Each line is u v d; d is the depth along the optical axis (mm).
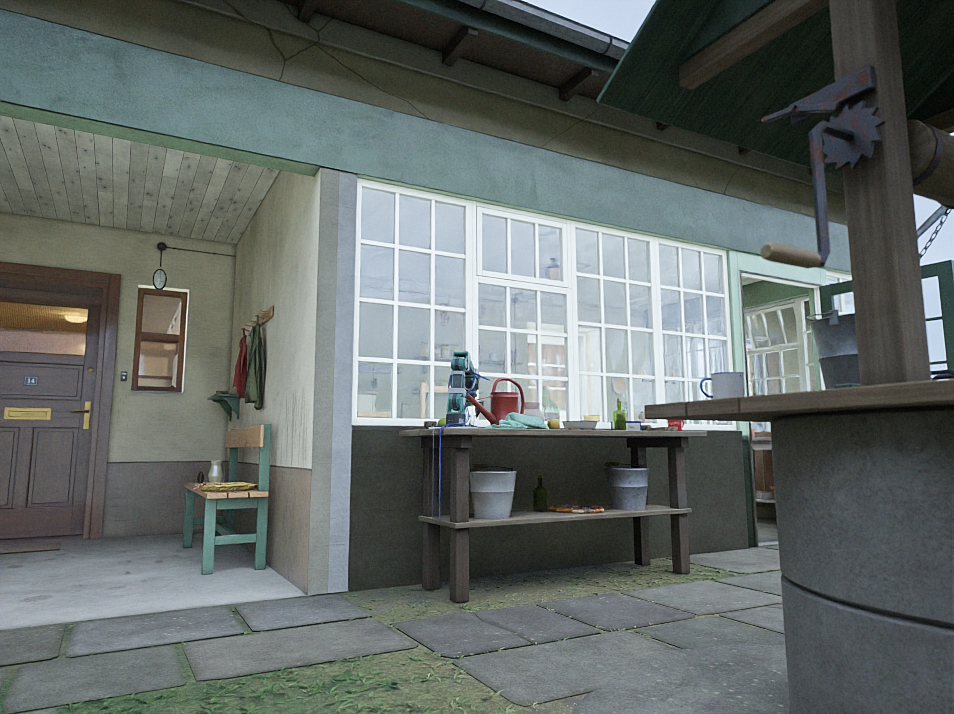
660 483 4401
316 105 3560
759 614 2830
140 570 3931
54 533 5504
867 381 1320
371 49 3724
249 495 3851
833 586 1372
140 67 3158
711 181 5001
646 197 4659
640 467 4097
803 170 5520
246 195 4985
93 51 3069
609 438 4243
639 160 4665
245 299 5487
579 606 2982
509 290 4076
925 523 1210
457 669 2154
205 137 3261
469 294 3928
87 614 2887
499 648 2363
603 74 4200
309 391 3451
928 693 1187
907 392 1190
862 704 1295
